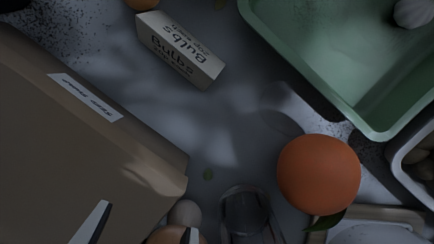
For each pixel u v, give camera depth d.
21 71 0.247
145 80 0.361
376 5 0.339
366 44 0.350
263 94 0.367
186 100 0.367
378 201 0.404
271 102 0.369
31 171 0.265
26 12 0.341
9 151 0.260
